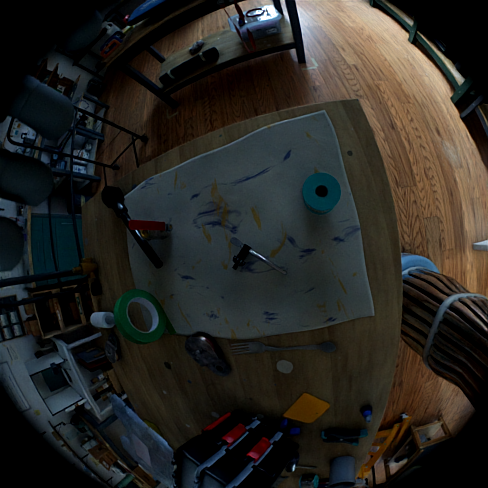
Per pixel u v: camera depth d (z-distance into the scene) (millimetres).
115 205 395
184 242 380
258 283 334
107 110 1816
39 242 1059
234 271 348
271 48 886
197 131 1332
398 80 794
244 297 344
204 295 371
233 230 344
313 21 918
